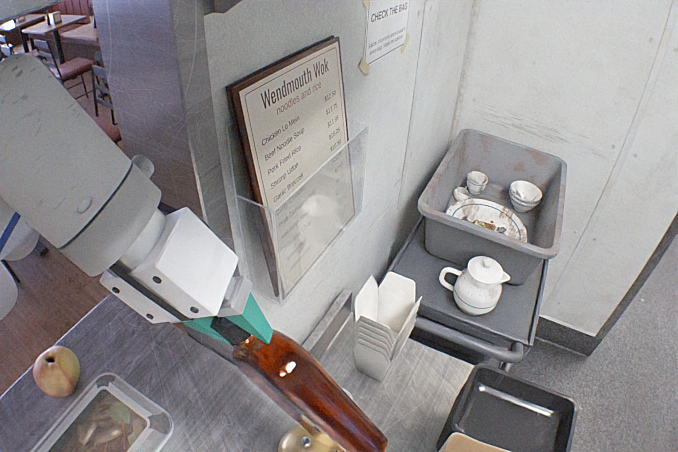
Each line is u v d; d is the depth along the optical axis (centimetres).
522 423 66.6
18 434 48.7
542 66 127.3
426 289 109.9
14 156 17.7
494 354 89.5
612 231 145.0
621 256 148.1
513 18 123.2
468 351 128.8
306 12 47.5
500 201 140.7
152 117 38.8
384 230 116.0
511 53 130.4
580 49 117.2
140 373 61.3
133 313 70.5
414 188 132.4
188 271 24.9
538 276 114.2
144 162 27.4
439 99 123.9
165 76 34.4
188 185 42.0
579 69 121.0
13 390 54.4
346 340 94.0
